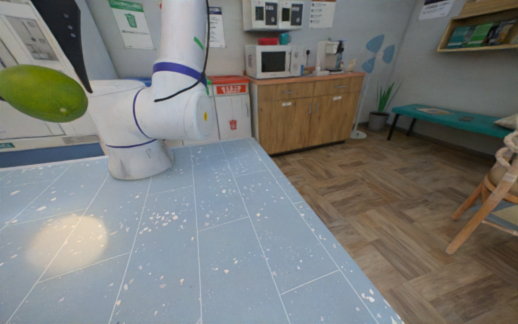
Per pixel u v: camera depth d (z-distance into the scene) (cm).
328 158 228.7
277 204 56.0
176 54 60.0
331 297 35.9
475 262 123.4
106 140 63.2
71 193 62.0
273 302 35.1
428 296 106.4
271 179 66.7
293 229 48.4
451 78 237.0
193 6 63.5
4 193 63.0
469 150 233.6
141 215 53.2
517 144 118.0
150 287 37.8
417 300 104.5
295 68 191.9
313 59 241.2
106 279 39.6
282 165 215.6
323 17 224.3
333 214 152.1
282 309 34.3
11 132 121.5
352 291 36.8
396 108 251.8
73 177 69.2
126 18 169.3
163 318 33.8
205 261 41.6
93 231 49.4
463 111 232.4
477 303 105.8
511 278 117.4
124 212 54.4
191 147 88.9
